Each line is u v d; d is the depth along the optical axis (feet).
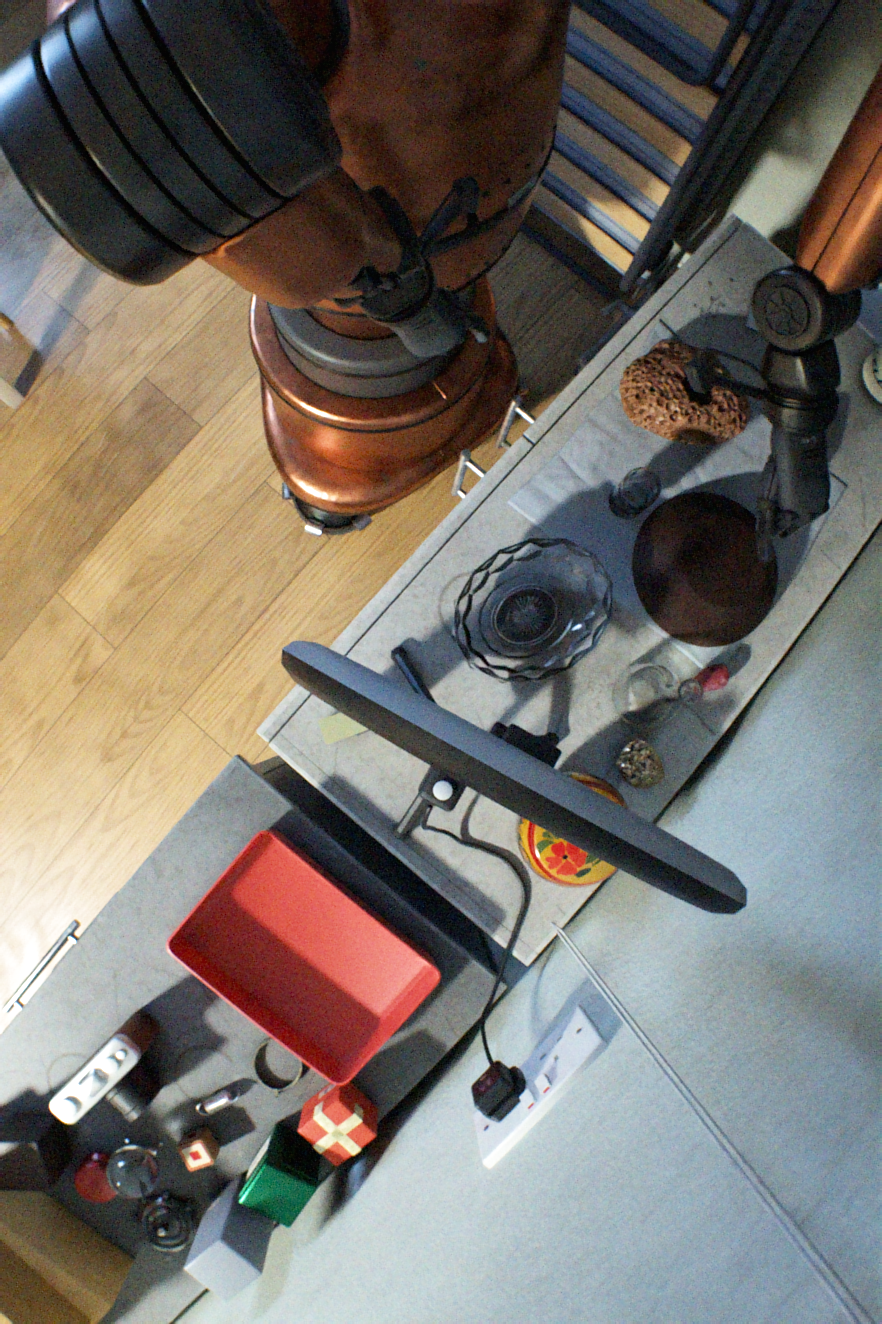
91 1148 2.601
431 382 3.827
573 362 5.554
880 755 1.873
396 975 2.690
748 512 2.753
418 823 2.730
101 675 5.269
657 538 2.721
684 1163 1.362
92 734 5.246
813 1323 0.874
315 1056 2.575
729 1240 1.111
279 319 3.448
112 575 5.307
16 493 5.297
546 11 1.747
